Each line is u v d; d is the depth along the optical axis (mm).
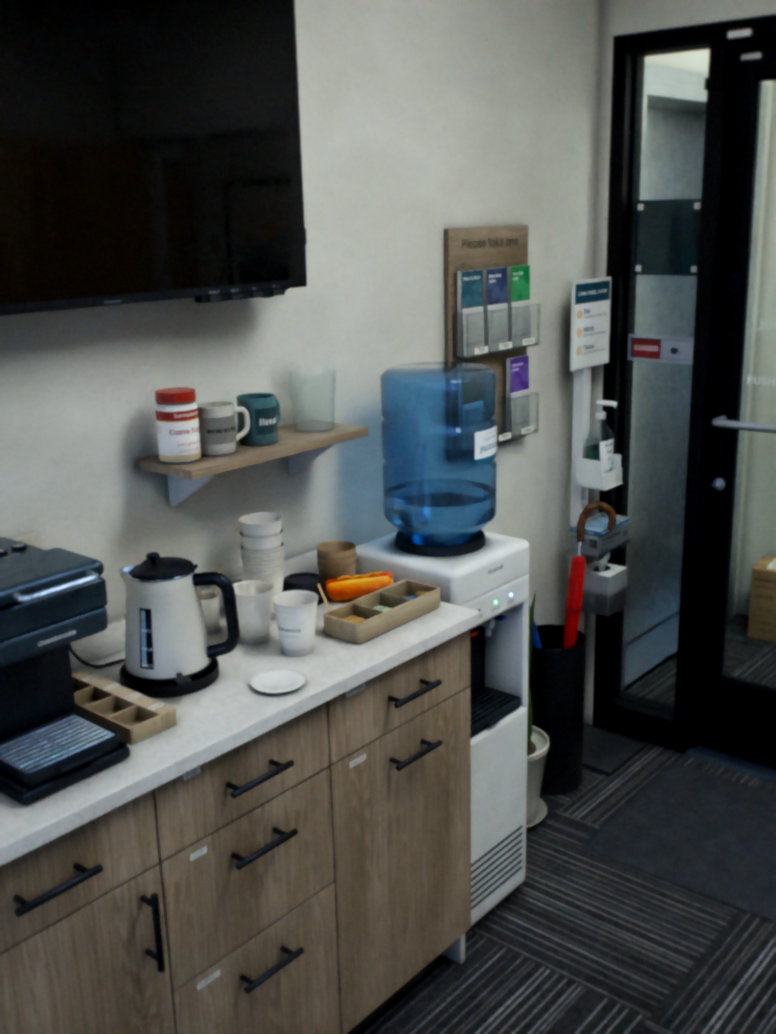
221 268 2031
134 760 1698
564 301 3220
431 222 2687
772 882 2818
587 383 3253
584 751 3514
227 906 1875
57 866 1582
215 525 2297
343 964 2162
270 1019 2014
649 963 2541
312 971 2088
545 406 3233
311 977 2089
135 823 1684
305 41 2274
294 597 2123
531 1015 2387
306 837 2009
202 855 1808
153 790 1706
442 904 2411
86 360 1989
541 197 3040
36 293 1746
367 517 2679
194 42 1903
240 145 2019
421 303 2707
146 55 1832
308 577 2385
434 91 2616
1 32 1632
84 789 1616
